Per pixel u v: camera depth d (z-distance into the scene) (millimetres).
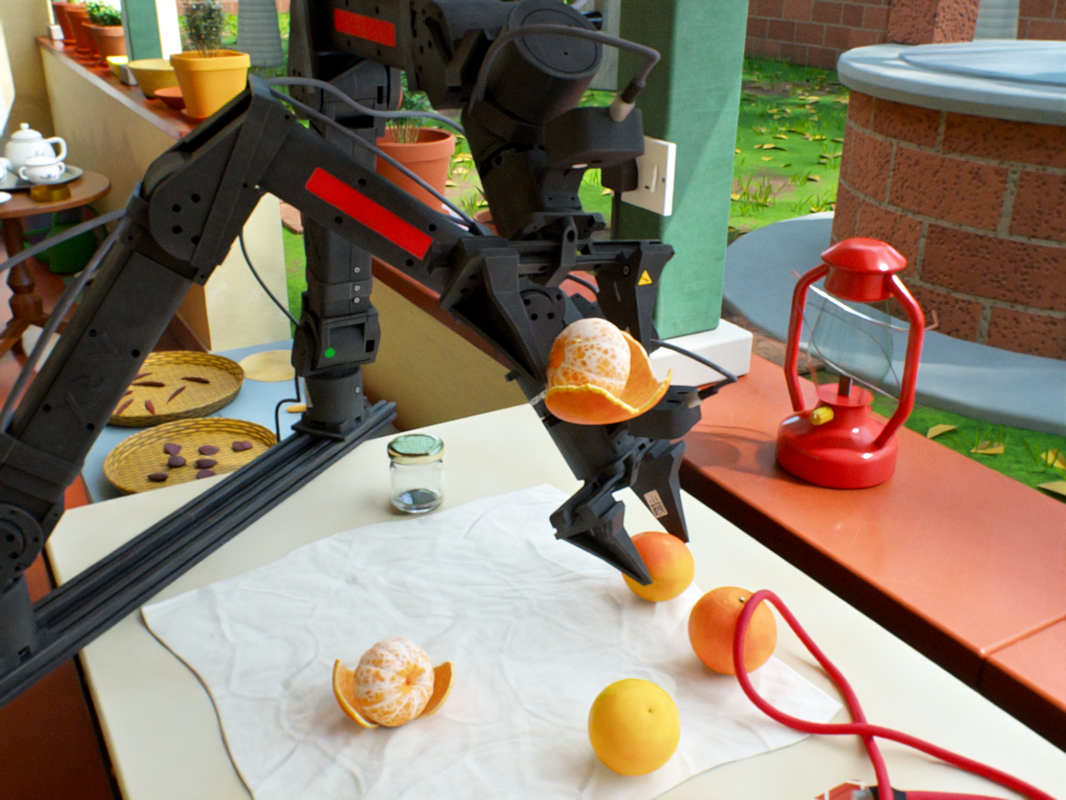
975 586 949
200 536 934
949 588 945
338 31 854
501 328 639
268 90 695
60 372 694
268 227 3190
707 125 1243
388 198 729
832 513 1064
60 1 5126
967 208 3399
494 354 1524
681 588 860
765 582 915
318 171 706
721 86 1233
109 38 4139
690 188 1264
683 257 1297
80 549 951
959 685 793
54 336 3658
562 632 843
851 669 809
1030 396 3144
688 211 1275
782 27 11226
